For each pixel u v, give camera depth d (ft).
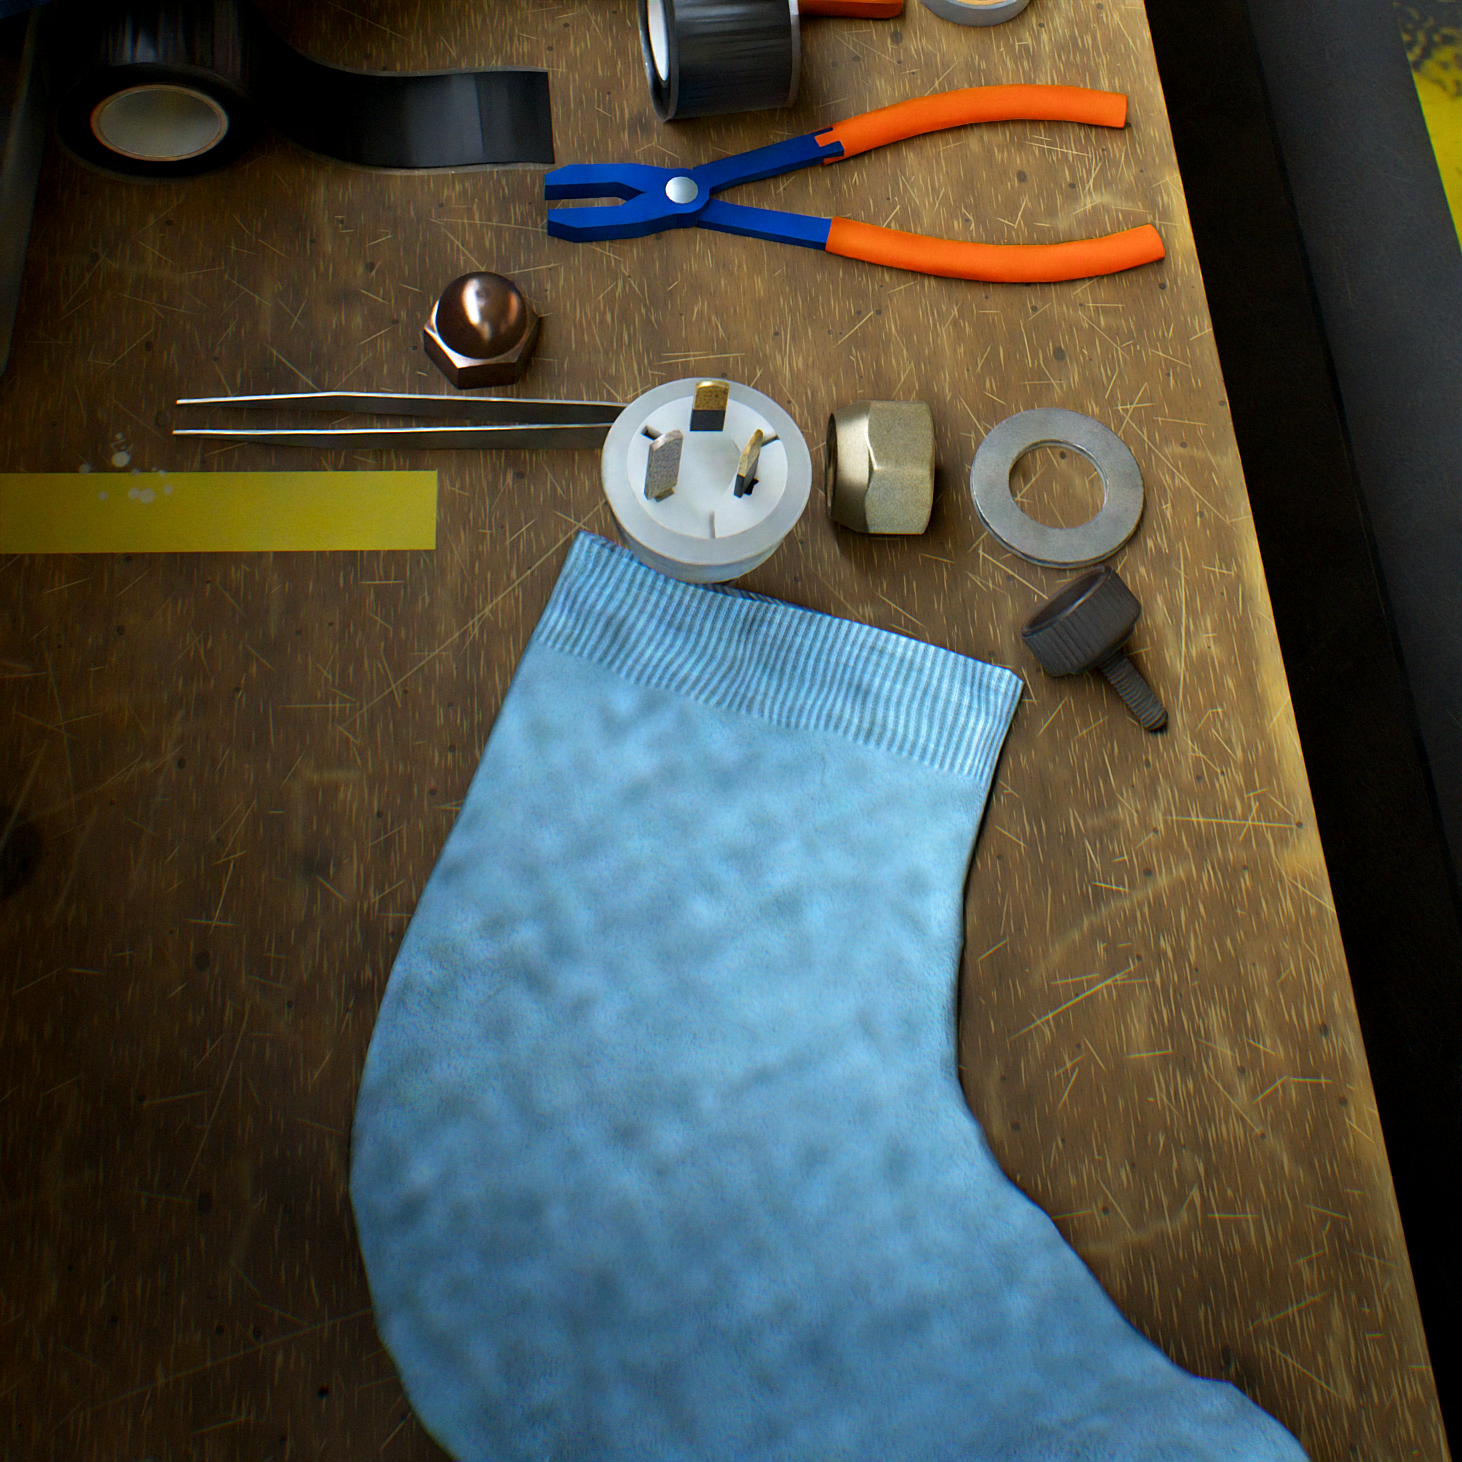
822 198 2.010
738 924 1.651
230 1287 1.523
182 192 1.944
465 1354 1.492
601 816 1.686
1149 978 1.693
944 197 2.024
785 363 1.922
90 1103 1.572
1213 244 5.085
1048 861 1.730
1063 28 2.134
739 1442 1.488
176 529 1.789
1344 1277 1.602
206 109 1.937
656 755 1.714
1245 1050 1.674
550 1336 1.495
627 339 1.918
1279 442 4.848
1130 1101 1.647
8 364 1.846
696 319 1.935
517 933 1.636
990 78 2.095
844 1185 1.572
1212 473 1.913
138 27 1.853
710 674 1.732
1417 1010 4.266
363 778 1.706
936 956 1.660
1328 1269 1.603
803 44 2.092
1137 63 2.122
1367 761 4.506
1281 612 4.649
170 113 1.946
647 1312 1.513
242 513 1.801
